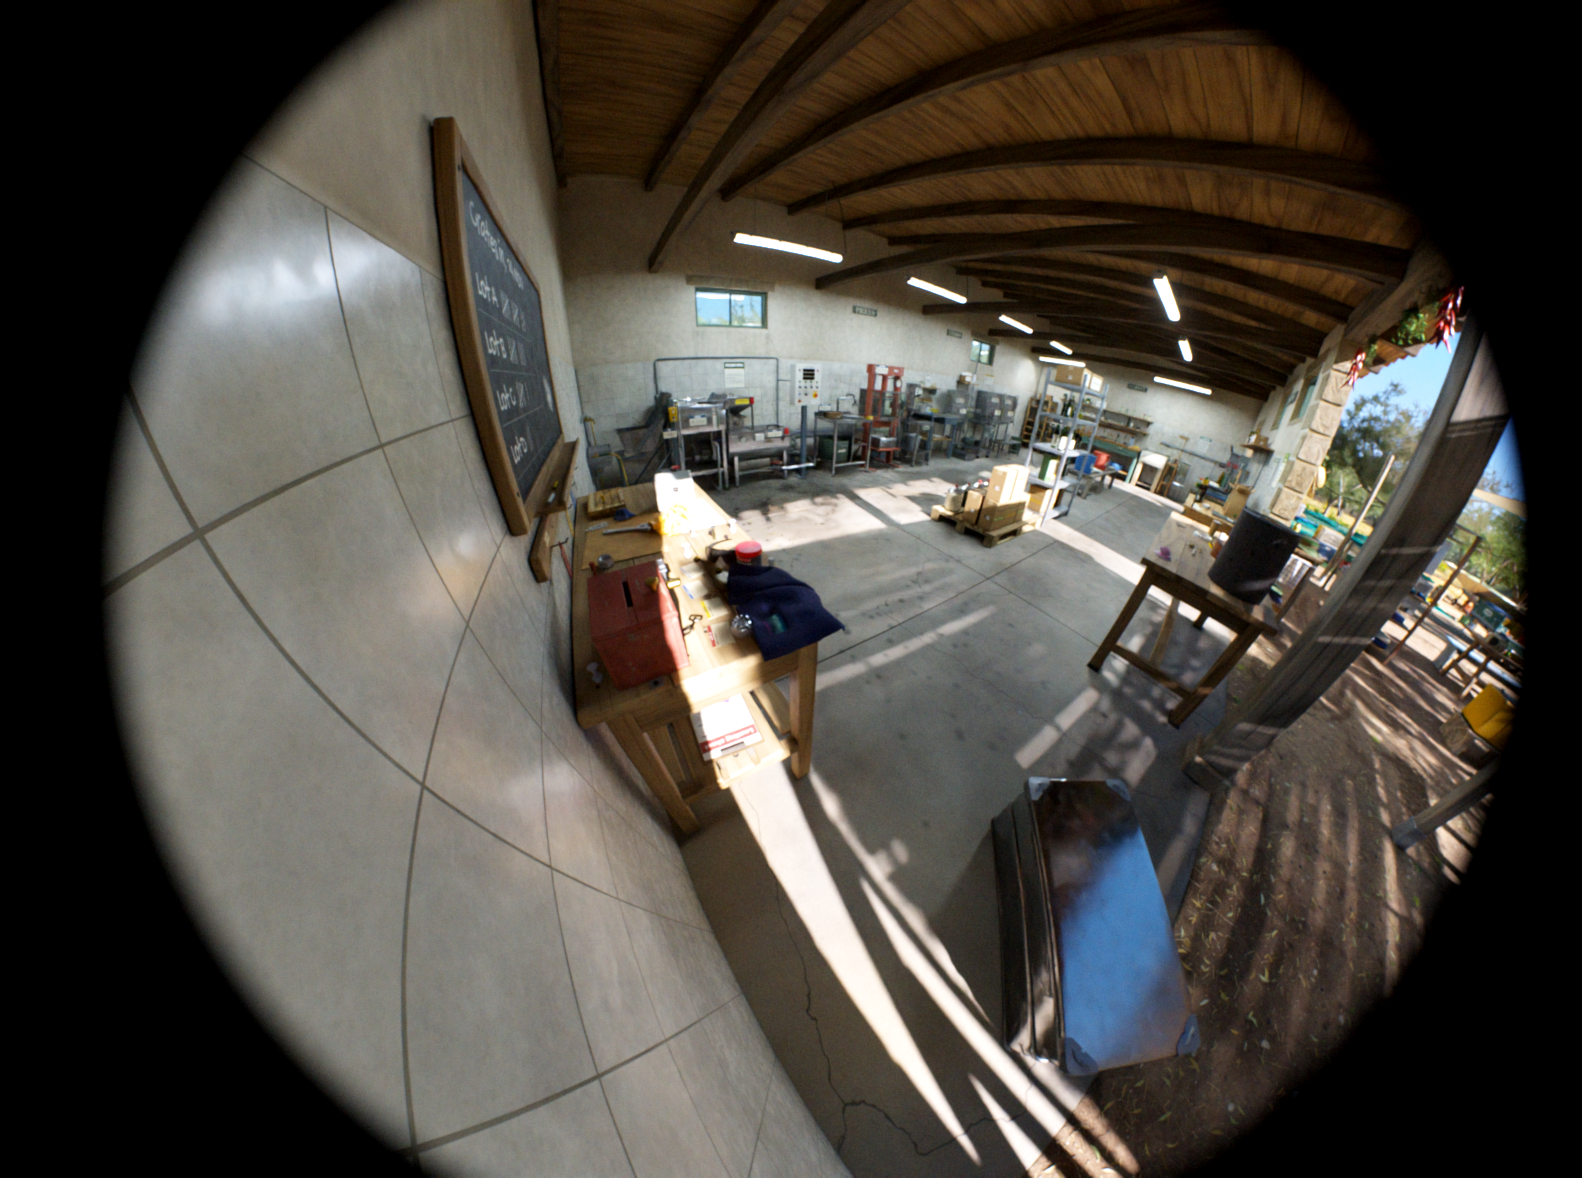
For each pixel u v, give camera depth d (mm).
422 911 97
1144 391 5994
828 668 1826
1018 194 1924
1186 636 2034
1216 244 965
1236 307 1803
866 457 5003
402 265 179
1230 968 456
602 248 2621
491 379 423
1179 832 930
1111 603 2410
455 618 265
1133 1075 326
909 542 3147
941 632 2097
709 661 717
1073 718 1512
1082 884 651
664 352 3584
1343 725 1083
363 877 75
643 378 3607
